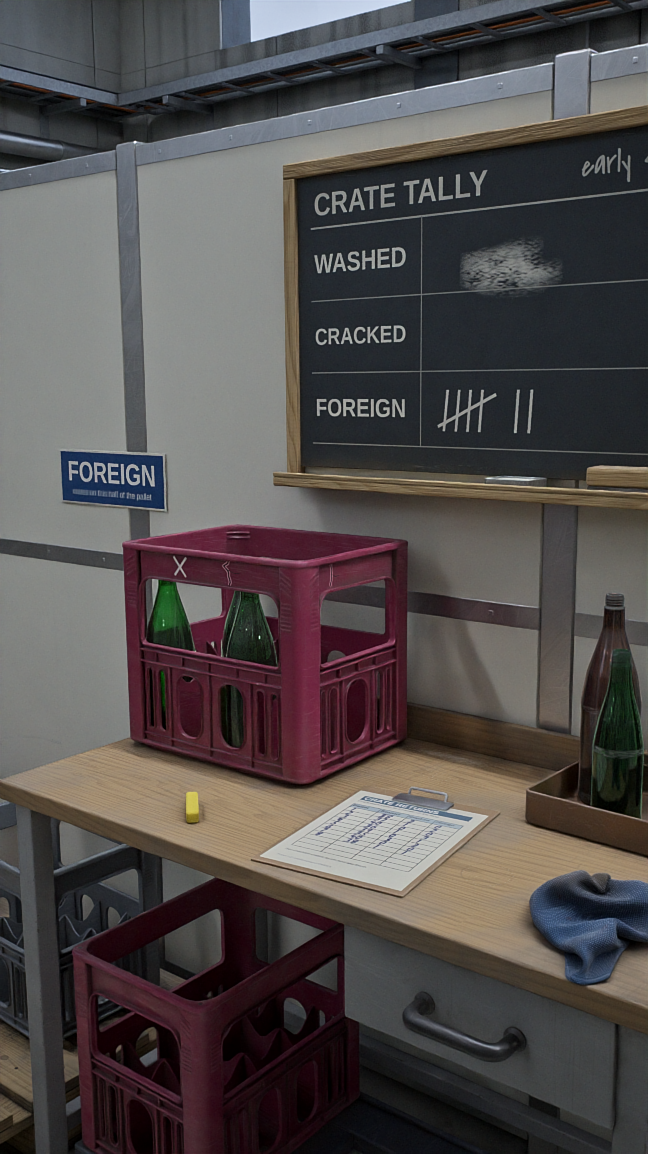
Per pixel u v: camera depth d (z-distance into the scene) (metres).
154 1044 2.275
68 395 2.494
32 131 6.199
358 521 2.039
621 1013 1.159
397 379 1.922
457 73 5.256
